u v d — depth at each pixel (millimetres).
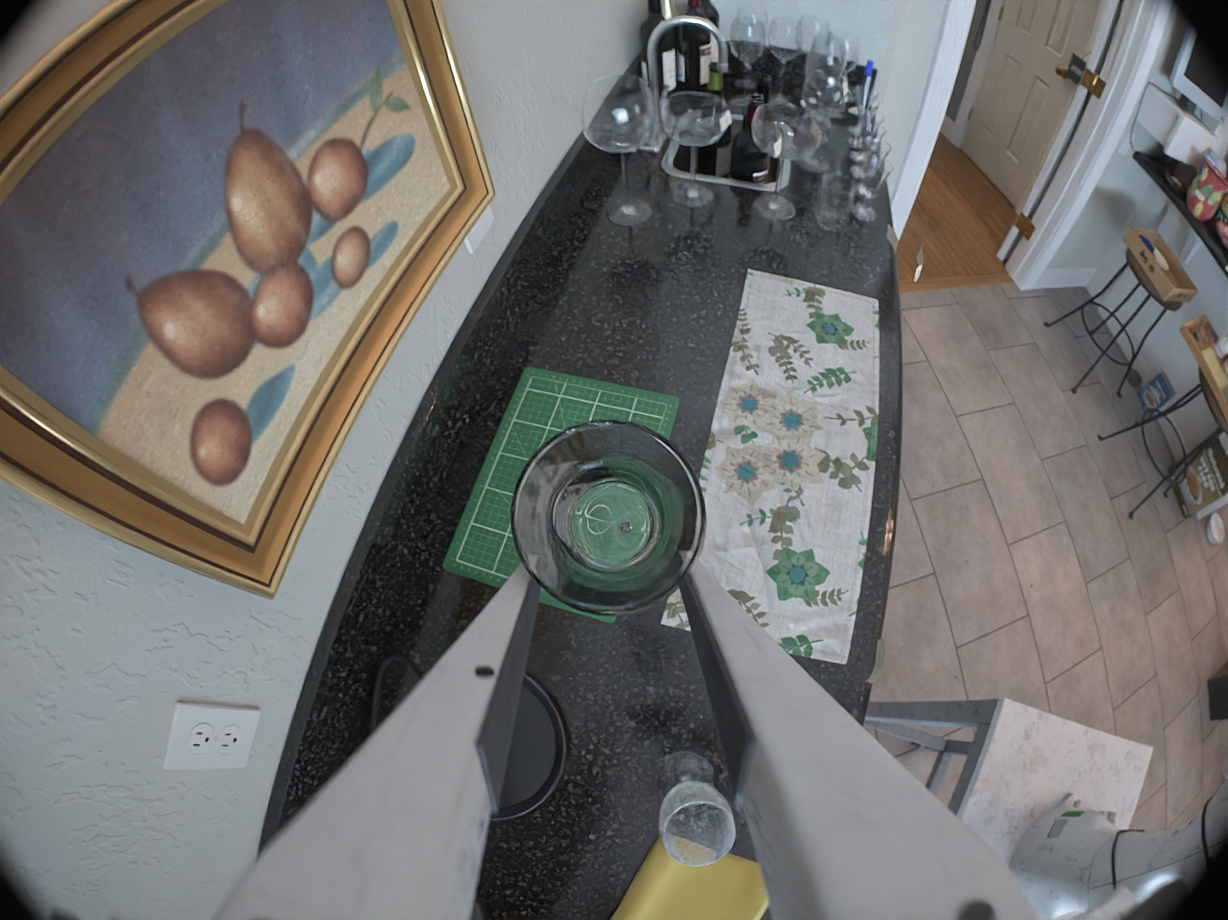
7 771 117
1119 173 1119
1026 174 1858
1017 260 1756
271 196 285
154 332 229
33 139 97
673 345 712
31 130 94
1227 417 766
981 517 1424
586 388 693
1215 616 1010
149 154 179
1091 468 1420
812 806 51
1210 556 1126
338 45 274
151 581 273
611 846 453
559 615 571
